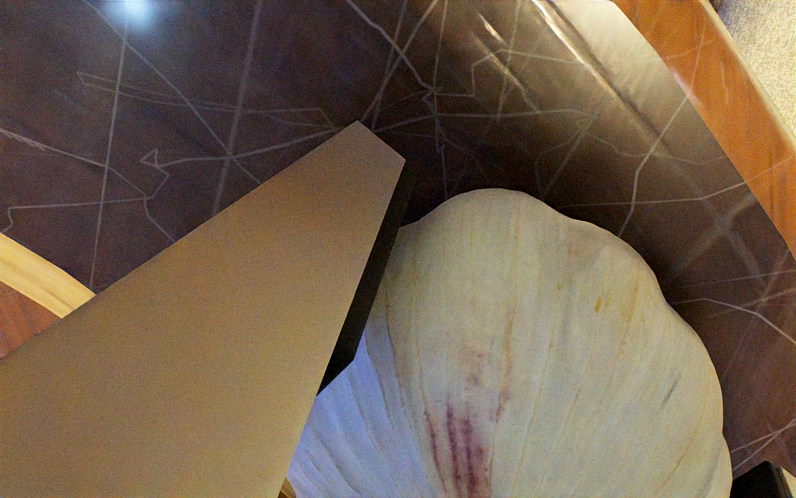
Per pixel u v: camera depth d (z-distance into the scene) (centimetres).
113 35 9.5
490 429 6.7
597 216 9.8
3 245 10.9
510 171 9.7
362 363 7.2
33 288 11.2
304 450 7.4
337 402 7.3
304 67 9.4
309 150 9.8
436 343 7.1
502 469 6.7
